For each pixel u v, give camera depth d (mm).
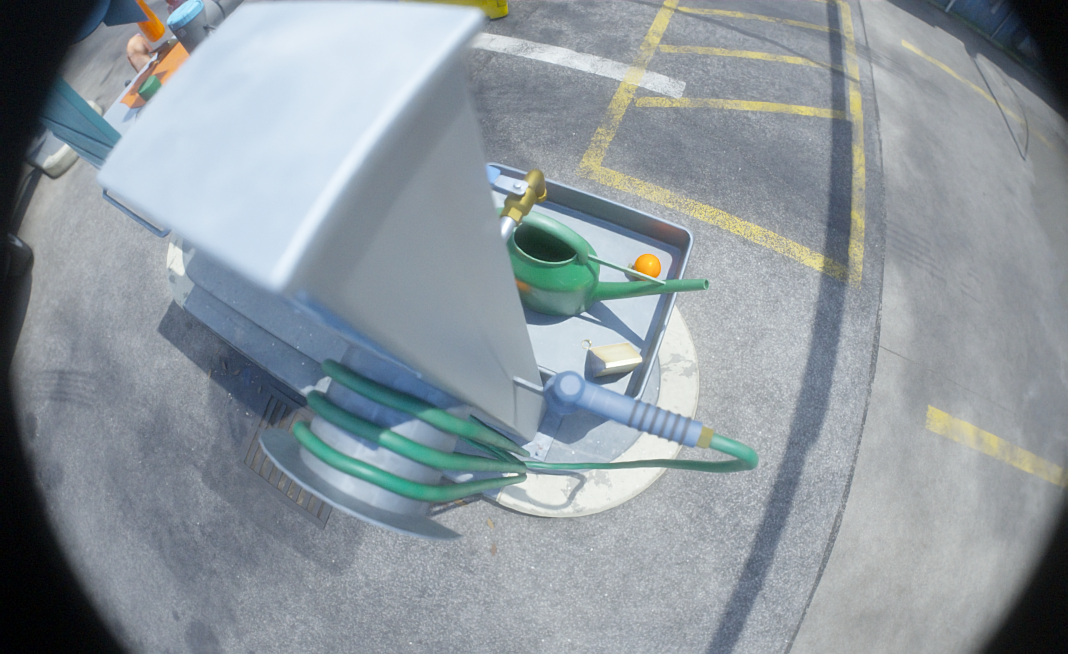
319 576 1192
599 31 2040
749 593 1154
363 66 140
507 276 367
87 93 2430
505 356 473
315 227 118
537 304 975
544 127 1791
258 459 1330
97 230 1762
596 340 1003
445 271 243
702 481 1297
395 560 1224
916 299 1485
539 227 781
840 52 2051
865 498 1230
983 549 1086
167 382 1431
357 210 146
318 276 139
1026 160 1818
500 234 310
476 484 512
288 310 1370
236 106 139
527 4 2151
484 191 252
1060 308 1436
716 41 2023
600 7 2131
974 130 1877
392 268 186
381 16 153
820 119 1827
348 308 165
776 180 1687
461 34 146
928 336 1426
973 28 2410
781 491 1269
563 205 1121
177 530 1213
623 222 1079
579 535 1253
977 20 2328
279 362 1306
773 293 1511
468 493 468
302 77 141
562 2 2155
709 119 1805
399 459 362
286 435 407
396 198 168
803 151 1748
